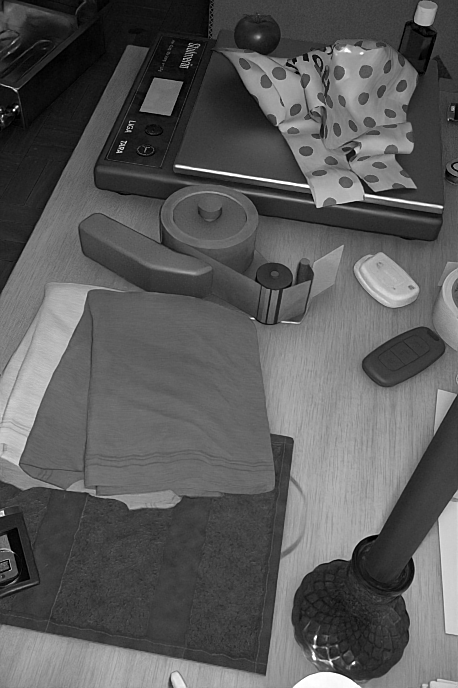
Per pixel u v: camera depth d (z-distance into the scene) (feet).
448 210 2.714
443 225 2.655
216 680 1.594
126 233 2.297
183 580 1.721
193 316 2.112
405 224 2.489
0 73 7.321
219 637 1.642
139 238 2.286
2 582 1.678
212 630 1.651
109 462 1.830
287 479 1.913
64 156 6.666
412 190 2.467
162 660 1.613
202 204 2.294
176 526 1.806
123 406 1.914
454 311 2.212
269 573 1.745
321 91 2.377
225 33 3.078
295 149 2.543
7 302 2.264
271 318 2.236
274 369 2.167
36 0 7.637
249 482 1.875
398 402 2.120
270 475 1.891
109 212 2.572
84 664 1.596
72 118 7.064
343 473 1.953
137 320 2.088
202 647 1.625
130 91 2.845
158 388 1.946
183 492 1.807
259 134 2.616
